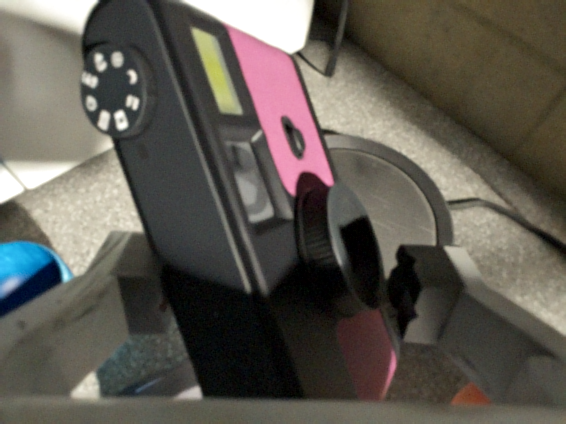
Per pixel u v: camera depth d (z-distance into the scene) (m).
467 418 0.051
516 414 0.052
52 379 0.063
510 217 0.371
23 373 0.059
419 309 0.087
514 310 0.078
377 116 0.429
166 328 0.088
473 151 0.411
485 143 0.418
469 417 0.051
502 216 0.374
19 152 0.313
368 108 0.434
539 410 0.053
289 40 0.431
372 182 0.366
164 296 0.088
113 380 0.287
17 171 0.323
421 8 0.393
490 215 0.374
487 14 0.348
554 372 0.066
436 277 0.086
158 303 0.084
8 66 0.265
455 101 0.422
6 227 0.341
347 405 0.051
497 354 0.079
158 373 0.282
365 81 0.454
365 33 0.466
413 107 0.438
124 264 0.081
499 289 0.338
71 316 0.071
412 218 0.349
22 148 0.312
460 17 0.368
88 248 0.336
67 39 0.277
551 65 0.331
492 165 0.404
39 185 0.364
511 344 0.076
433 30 0.396
